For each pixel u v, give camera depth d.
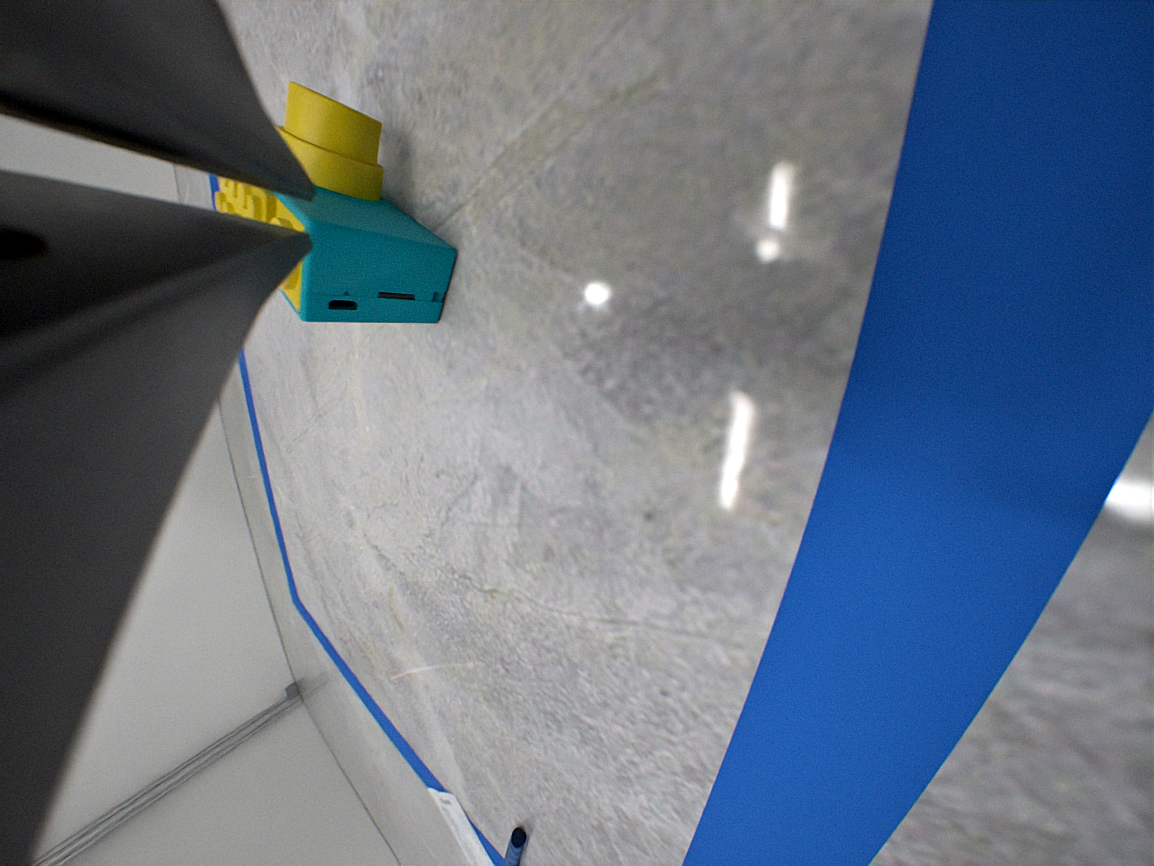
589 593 0.103
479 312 0.106
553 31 0.074
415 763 0.254
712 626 0.081
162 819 0.436
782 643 0.072
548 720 0.130
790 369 0.062
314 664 0.428
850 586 0.062
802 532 0.066
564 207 0.082
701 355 0.071
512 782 0.162
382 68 0.112
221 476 0.479
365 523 0.198
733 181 0.061
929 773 0.059
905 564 0.056
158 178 0.366
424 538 0.157
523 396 0.102
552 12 0.073
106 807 0.420
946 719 0.056
